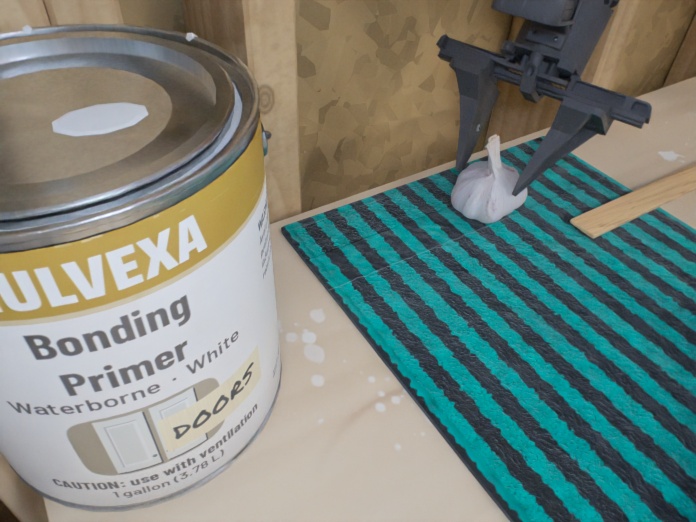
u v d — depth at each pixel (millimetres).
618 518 295
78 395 223
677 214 499
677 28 901
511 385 354
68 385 217
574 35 402
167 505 297
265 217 262
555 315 400
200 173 193
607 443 327
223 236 220
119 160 208
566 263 440
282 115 425
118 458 259
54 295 186
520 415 339
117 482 273
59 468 262
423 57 651
